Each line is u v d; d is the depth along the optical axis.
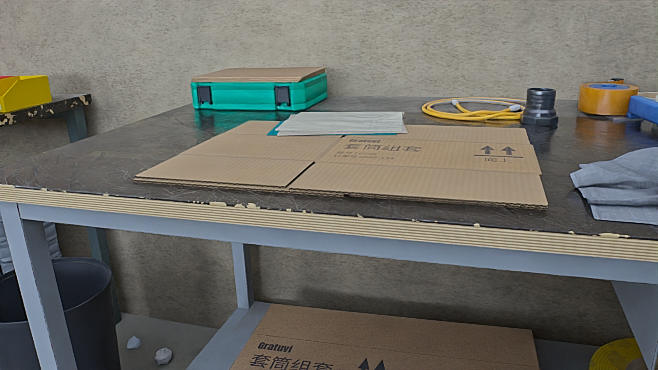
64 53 1.570
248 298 1.554
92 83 1.574
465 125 0.951
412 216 0.541
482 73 1.232
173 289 1.737
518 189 0.587
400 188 0.605
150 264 1.733
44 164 0.792
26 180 0.714
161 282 1.743
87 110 1.611
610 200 0.535
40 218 0.736
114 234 1.739
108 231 1.743
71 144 0.915
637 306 0.636
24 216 0.744
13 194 0.696
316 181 0.641
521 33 1.179
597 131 0.875
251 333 1.434
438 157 0.725
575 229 0.494
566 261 0.530
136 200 0.634
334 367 1.181
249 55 1.393
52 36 1.564
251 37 1.376
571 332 1.368
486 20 1.193
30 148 1.733
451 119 1.007
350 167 0.693
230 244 1.608
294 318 1.379
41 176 0.730
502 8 1.174
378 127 0.909
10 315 1.267
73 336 1.119
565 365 1.251
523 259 0.543
